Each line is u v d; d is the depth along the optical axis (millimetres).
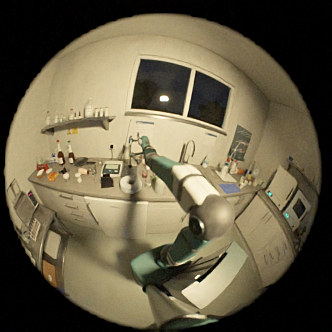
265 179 1274
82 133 919
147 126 1045
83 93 648
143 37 324
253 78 571
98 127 938
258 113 1019
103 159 1066
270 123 999
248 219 1118
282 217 521
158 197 725
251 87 746
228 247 202
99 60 434
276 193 752
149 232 1117
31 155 433
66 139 883
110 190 687
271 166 1130
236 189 970
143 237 1110
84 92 645
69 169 747
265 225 751
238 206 1212
